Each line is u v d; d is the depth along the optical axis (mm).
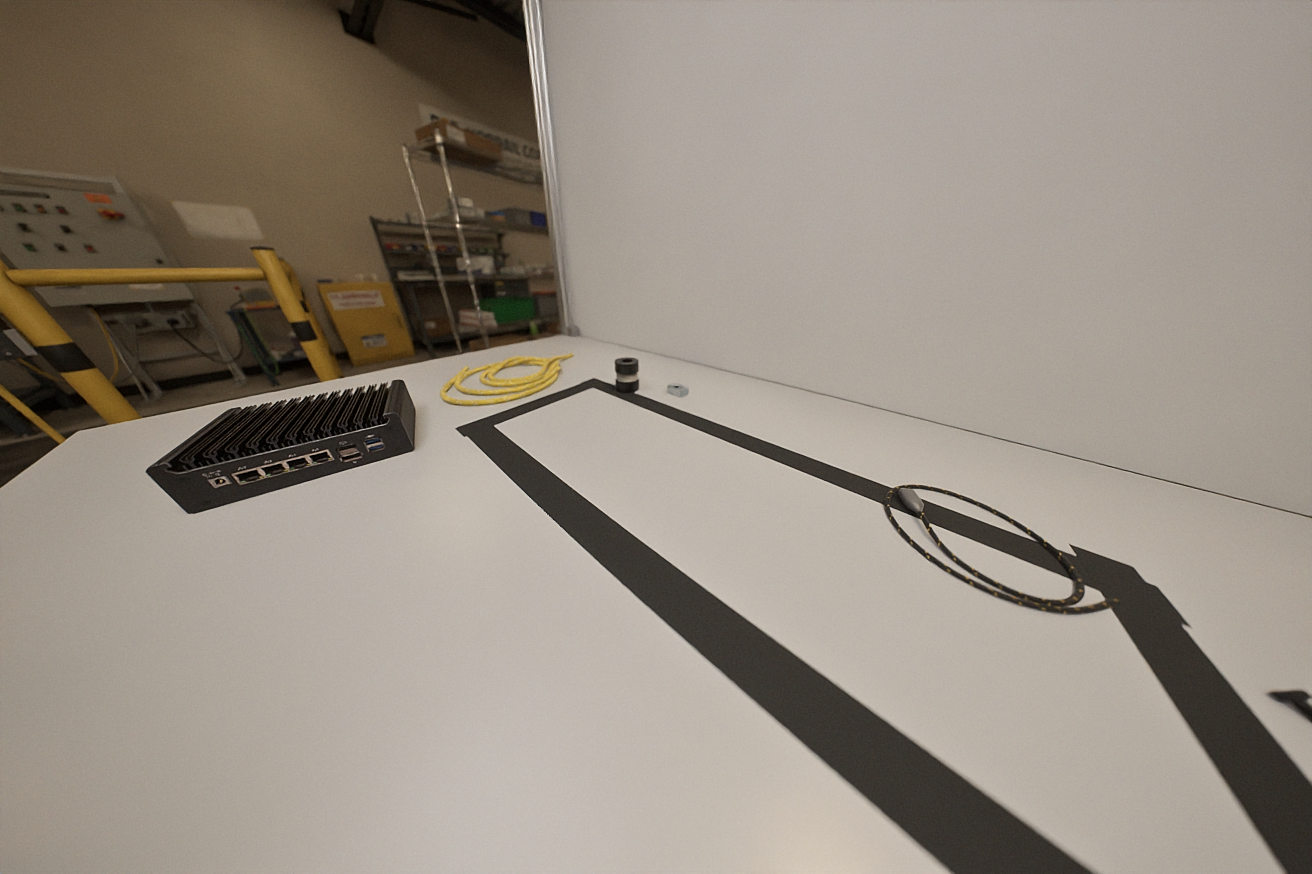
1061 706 126
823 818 100
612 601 172
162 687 124
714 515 237
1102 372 286
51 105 1690
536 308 2465
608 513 237
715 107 431
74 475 253
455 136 1581
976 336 339
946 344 360
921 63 291
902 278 366
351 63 2624
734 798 104
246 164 2347
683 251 553
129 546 189
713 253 517
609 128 559
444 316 3681
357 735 115
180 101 2030
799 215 414
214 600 160
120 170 1931
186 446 219
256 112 2306
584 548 205
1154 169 230
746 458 311
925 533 220
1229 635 151
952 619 162
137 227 1895
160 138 2013
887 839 95
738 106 411
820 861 91
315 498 239
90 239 1776
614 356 663
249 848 89
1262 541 210
